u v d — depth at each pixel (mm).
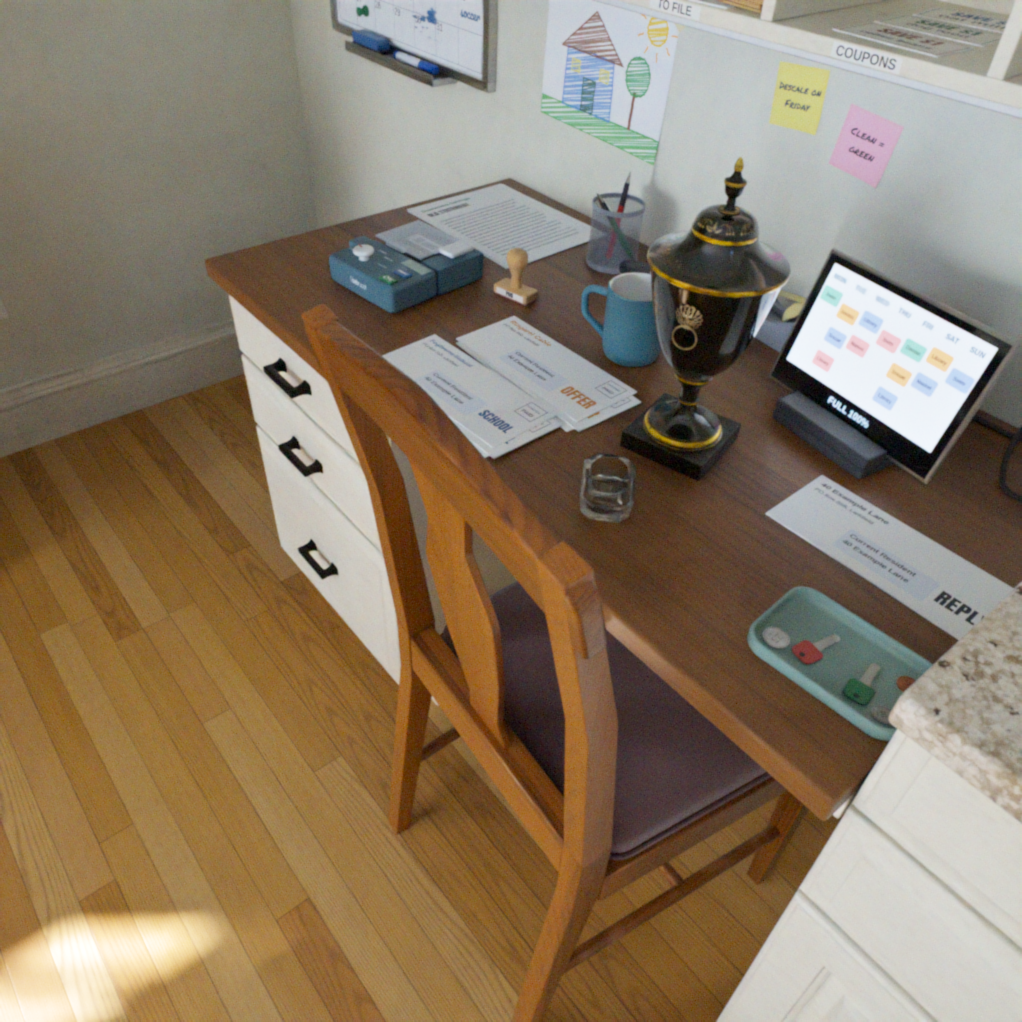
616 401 1031
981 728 508
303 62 2028
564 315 1198
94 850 1359
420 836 1396
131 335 2160
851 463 940
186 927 1275
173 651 1664
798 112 1088
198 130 1991
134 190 1972
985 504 915
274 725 1546
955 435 877
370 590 1374
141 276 2093
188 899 1306
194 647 1673
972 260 994
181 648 1670
